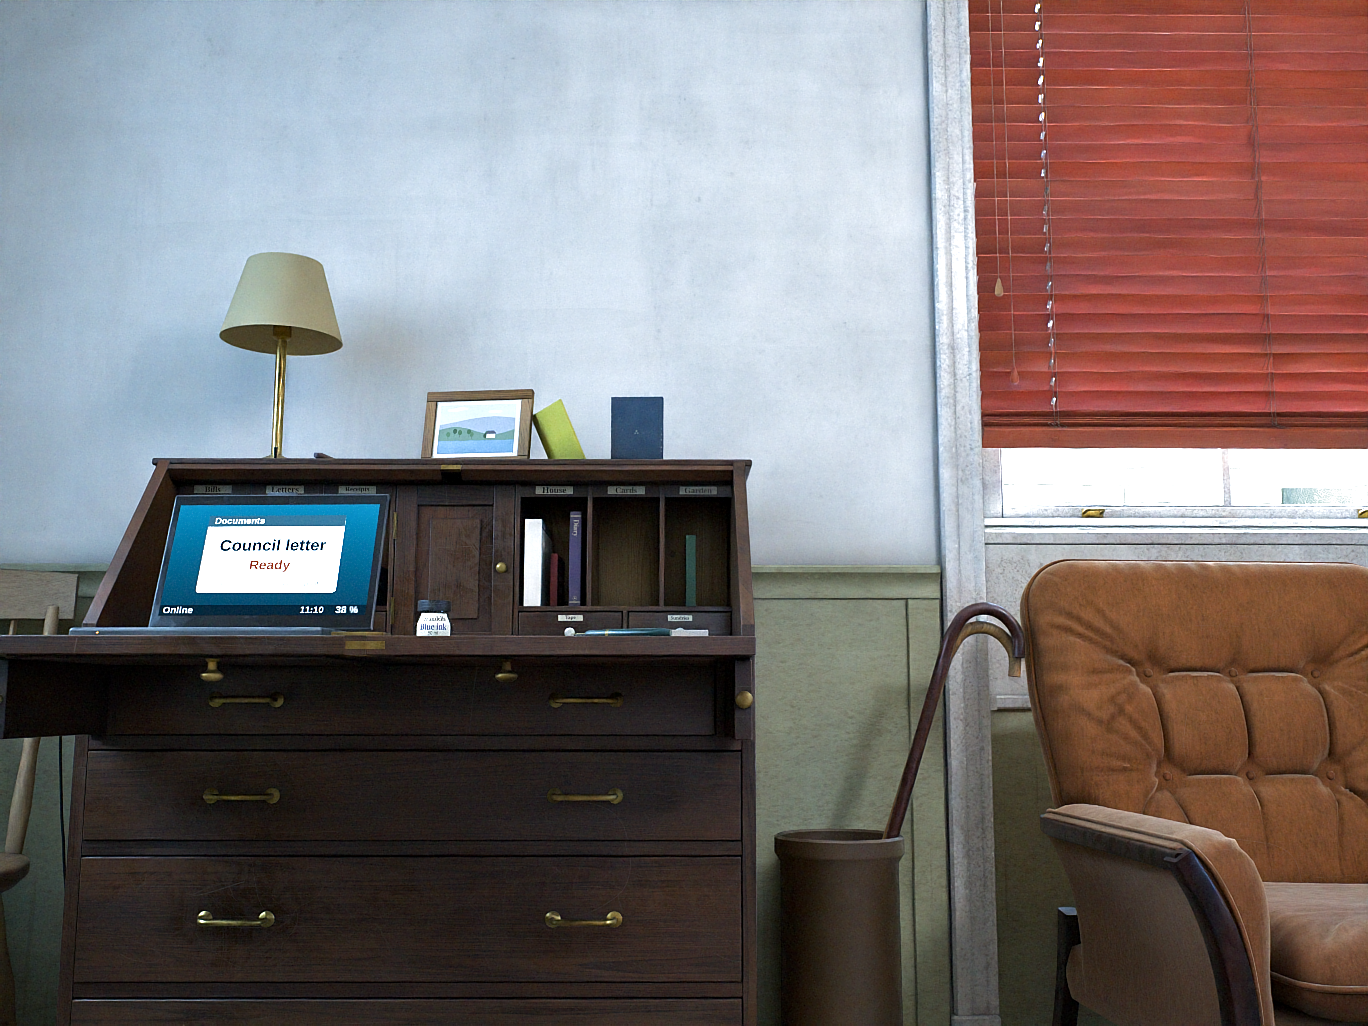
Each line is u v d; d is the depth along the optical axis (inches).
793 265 99.62
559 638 59.75
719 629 85.81
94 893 72.24
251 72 101.47
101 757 73.28
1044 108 112.86
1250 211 112.30
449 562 86.45
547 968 71.87
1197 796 84.13
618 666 74.22
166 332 98.50
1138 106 112.79
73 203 99.87
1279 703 86.28
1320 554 109.84
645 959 71.97
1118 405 110.05
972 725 94.38
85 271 99.12
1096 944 80.68
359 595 72.81
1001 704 107.41
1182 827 67.51
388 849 72.85
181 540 74.80
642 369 98.38
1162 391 109.25
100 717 73.03
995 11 114.87
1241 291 111.61
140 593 80.67
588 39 102.07
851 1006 81.88
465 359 98.39
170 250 99.41
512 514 86.81
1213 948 63.32
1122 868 73.44
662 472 85.23
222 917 72.12
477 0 102.45
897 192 100.50
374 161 100.53
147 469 97.03
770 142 100.99
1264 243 111.52
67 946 71.95
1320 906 69.06
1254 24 114.46
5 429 97.37
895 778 93.81
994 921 92.46
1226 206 112.01
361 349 98.44
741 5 102.56
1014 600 109.10
